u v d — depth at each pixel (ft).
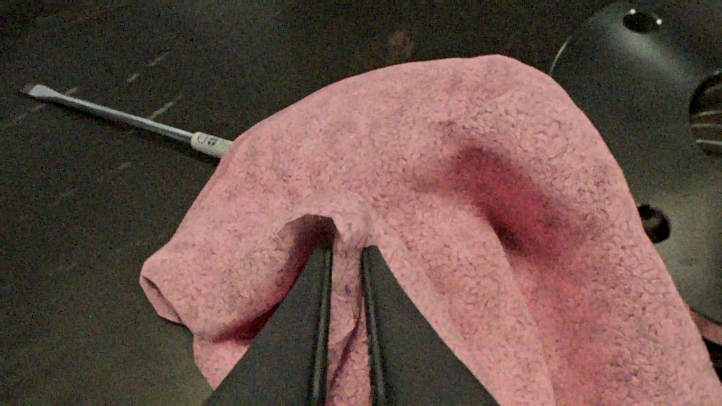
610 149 0.618
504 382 0.584
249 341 0.566
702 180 0.589
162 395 0.688
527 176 0.537
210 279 0.671
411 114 0.707
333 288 0.461
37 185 0.872
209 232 0.714
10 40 1.059
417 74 0.743
